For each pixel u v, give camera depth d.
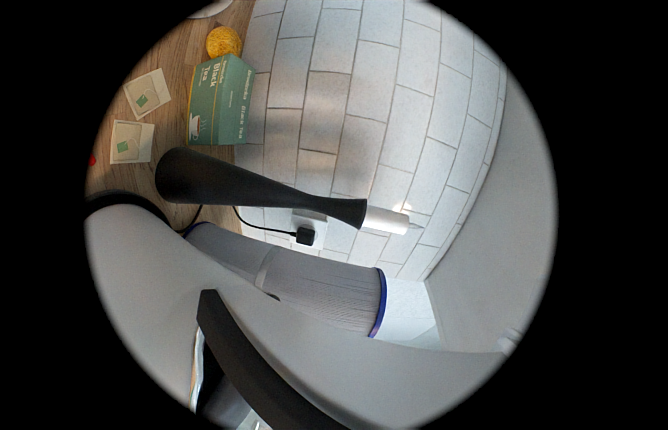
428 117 0.202
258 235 0.405
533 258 0.087
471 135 0.190
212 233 0.225
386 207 0.299
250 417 0.387
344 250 0.371
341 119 0.239
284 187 0.151
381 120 0.226
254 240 0.243
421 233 0.309
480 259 0.200
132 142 0.087
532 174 0.099
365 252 0.362
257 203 0.152
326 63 0.193
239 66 0.139
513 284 0.110
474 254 0.220
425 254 0.332
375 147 0.250
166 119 0.125
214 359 0.094
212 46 0.115
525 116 0.090
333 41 0.168
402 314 0.491
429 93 0.181
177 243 0.088
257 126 0.269
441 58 0.139
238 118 0.186
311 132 0.259
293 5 0.128
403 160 0.250
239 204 0.156
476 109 0.163
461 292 0.223
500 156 0.170
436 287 0.311
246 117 0.202
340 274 0.200
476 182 0.226
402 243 0.330
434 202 0.271
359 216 0.138
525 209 0.115
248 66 0.153
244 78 0.159
